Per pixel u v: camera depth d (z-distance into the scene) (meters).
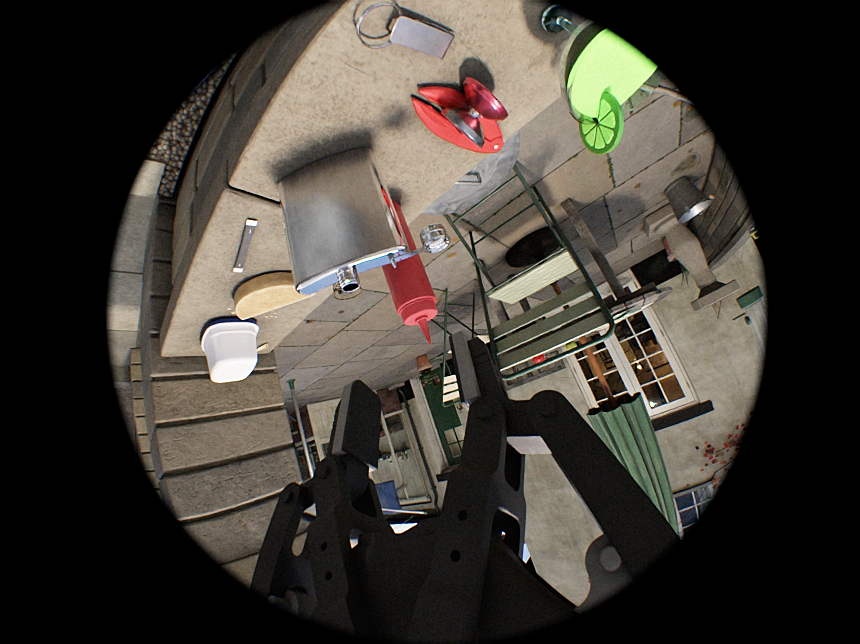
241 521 0.523
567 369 4.308
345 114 0.262
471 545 0.060
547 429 0.076
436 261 1.789
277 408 0.710
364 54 0.217
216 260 0.372
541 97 0.315
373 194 0.278
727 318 3.118
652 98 1.051
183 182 0.658
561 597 0.059
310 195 0.282
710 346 3.229
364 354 3.157
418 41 0.209
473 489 0.070
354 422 0.122
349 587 0.065
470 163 0.382
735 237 1.948
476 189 0.812
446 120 0.296
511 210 1.555
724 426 3.035
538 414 0.080
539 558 4.312
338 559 0.072
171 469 0.472
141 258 0.905
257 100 0.252
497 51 0.249
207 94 0.499
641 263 3.770
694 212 1.939
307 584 0.090
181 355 0.570
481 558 0.058
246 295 0.427
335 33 0.192
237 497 0.541
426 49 0.219
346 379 4.010
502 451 0.080
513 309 3.670
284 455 0.659
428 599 0.054
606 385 1.739
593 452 0.066
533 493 4.480
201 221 0.342
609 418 1.585
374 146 0.308
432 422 6.071
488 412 0.087
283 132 0.254
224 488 0.531
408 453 6.096
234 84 0.464
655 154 1.472
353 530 0.086
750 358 2.904
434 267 1.853
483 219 1.541
